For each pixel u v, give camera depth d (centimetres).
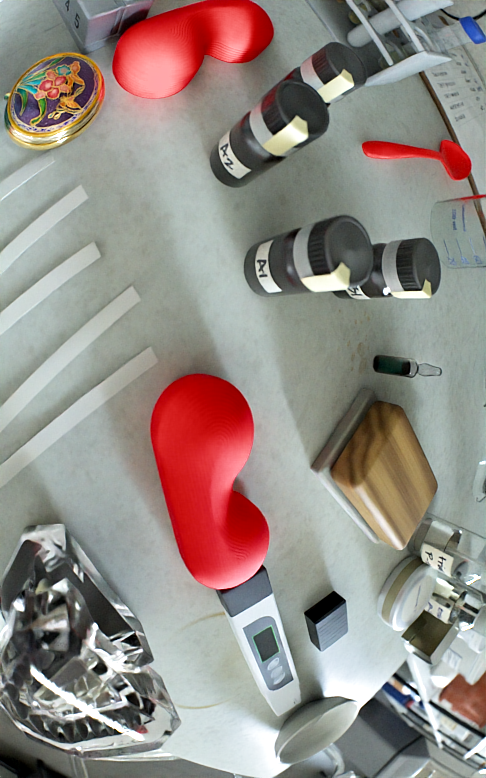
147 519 16.1
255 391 18.0
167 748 18.3
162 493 16.3
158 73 11.8
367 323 20.9
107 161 13.2
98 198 13.4
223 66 14.8
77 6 8.4
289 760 21.6
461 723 71.5
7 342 12.4
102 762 106.4
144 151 13.9
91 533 14.9
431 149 23.0
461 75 25.5
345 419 20.4
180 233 15.3
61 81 9.9
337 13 17.1
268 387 18.3
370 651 27.1
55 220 12.6
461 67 25.6
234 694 20.2
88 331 13.9
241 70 15.3
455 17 24.3
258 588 17.9
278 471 19.2
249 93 15.7
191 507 14.6
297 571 20.8
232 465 15.0
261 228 17.1
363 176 19.7
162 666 17.3
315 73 11.6
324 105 10.8
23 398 12.9
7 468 12.7
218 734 20.2
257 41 13.4
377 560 24.6
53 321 13.3
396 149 20.1
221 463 14.6
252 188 16.6
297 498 20.0
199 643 18.3
